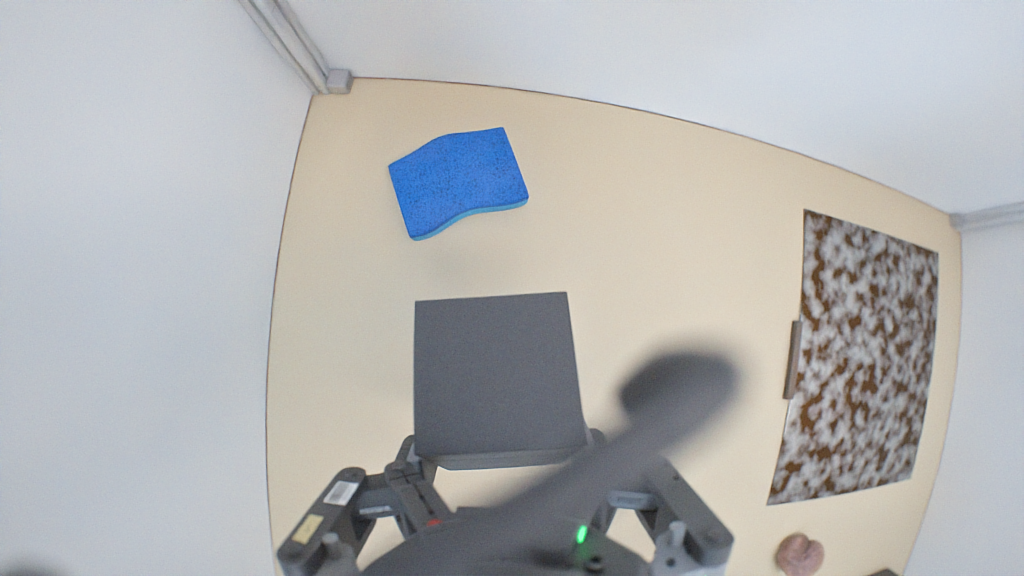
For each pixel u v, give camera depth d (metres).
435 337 0.170
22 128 0.075
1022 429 0.255
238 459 0.282
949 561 0.303
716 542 0.102
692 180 0.374
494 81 0.355
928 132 0.257
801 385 0.371
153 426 0.181
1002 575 0.197
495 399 0.159
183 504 0.201
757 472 0.367
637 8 0.231
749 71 0.271
